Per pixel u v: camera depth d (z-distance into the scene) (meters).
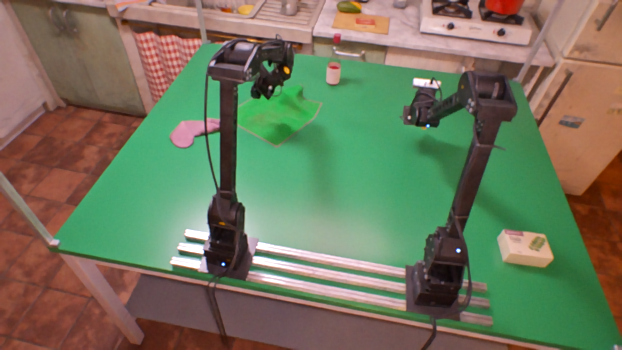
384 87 1.744
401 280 1.067
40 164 2.455
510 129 1.559
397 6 2.214
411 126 1.551
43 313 1.782
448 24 1.915
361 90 1.720
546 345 0.973
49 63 2.571
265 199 1.255
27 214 0.994
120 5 2.103
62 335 1.716
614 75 1.805
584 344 0.960
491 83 0.780
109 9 2.137
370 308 1.008
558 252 1.150
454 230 0.883
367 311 1.022
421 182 1.333
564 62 1.812
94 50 2.410
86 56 2.458
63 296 1.843
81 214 1.188
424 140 1.492
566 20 1.831
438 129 1.543
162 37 2.172
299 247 1.131
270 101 1.626
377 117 1.585
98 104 2.845
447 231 0.898
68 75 2.612
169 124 1.507
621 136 2.019
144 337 1.722
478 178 0.811
